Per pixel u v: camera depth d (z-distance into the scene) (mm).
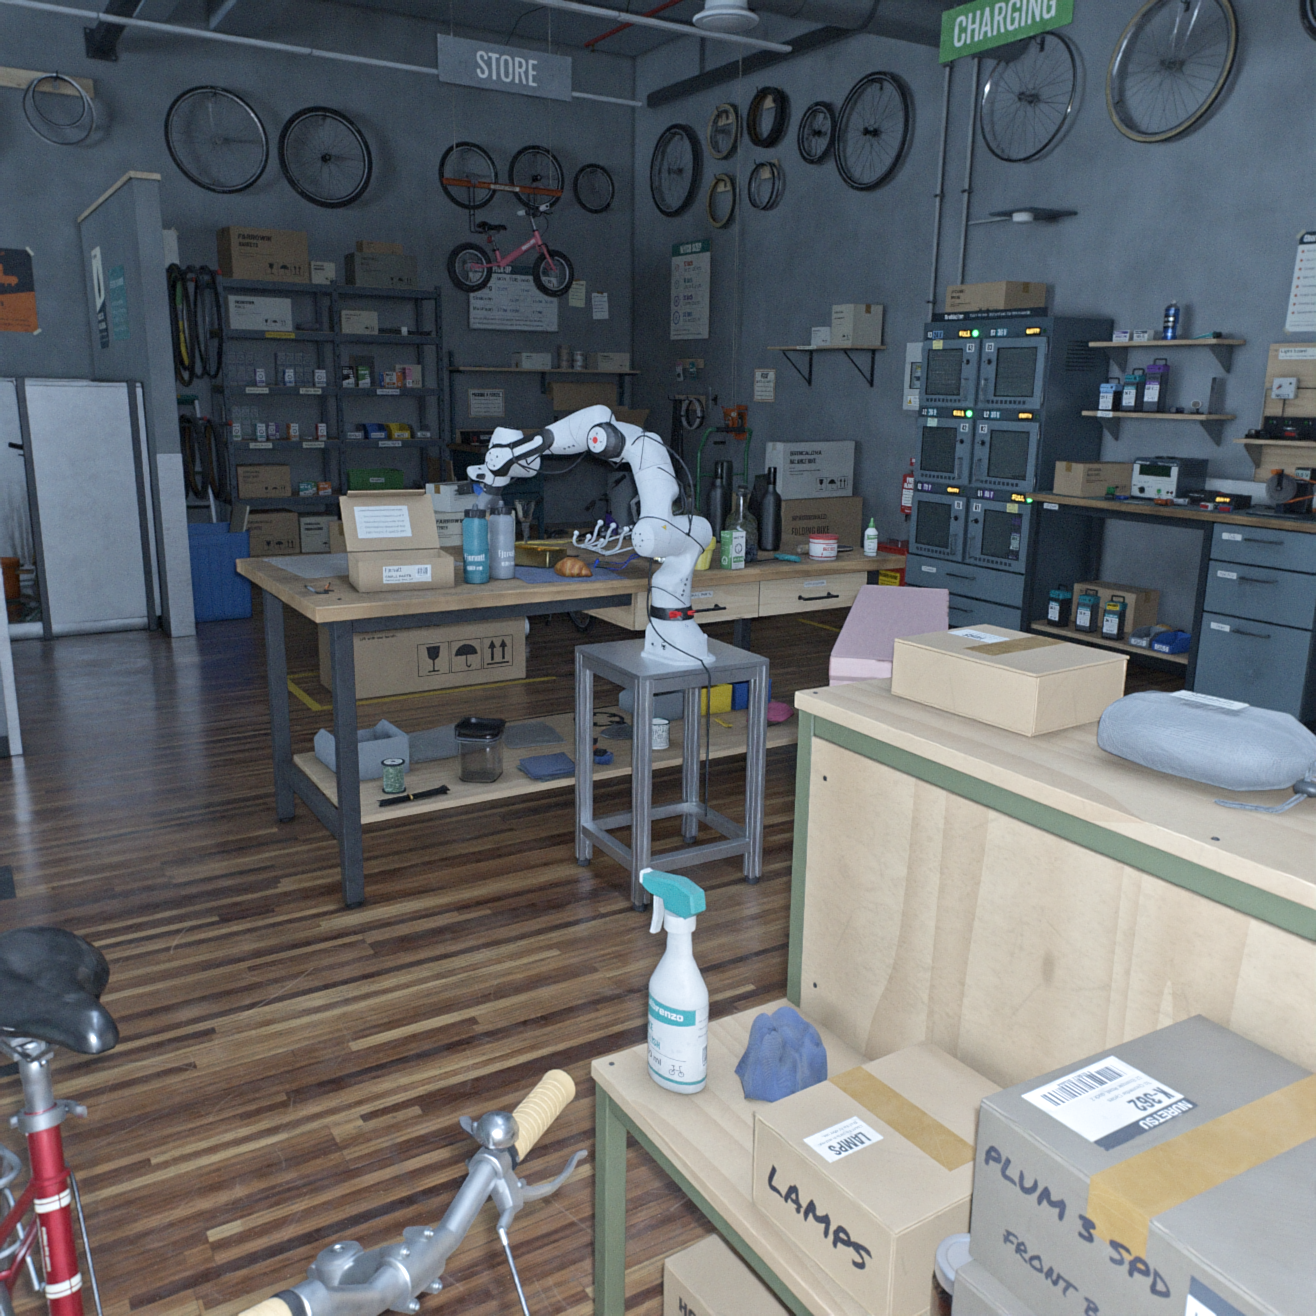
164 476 6252
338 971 2869
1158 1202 804
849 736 1440
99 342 7659
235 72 8118
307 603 2994
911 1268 1053
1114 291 6015
